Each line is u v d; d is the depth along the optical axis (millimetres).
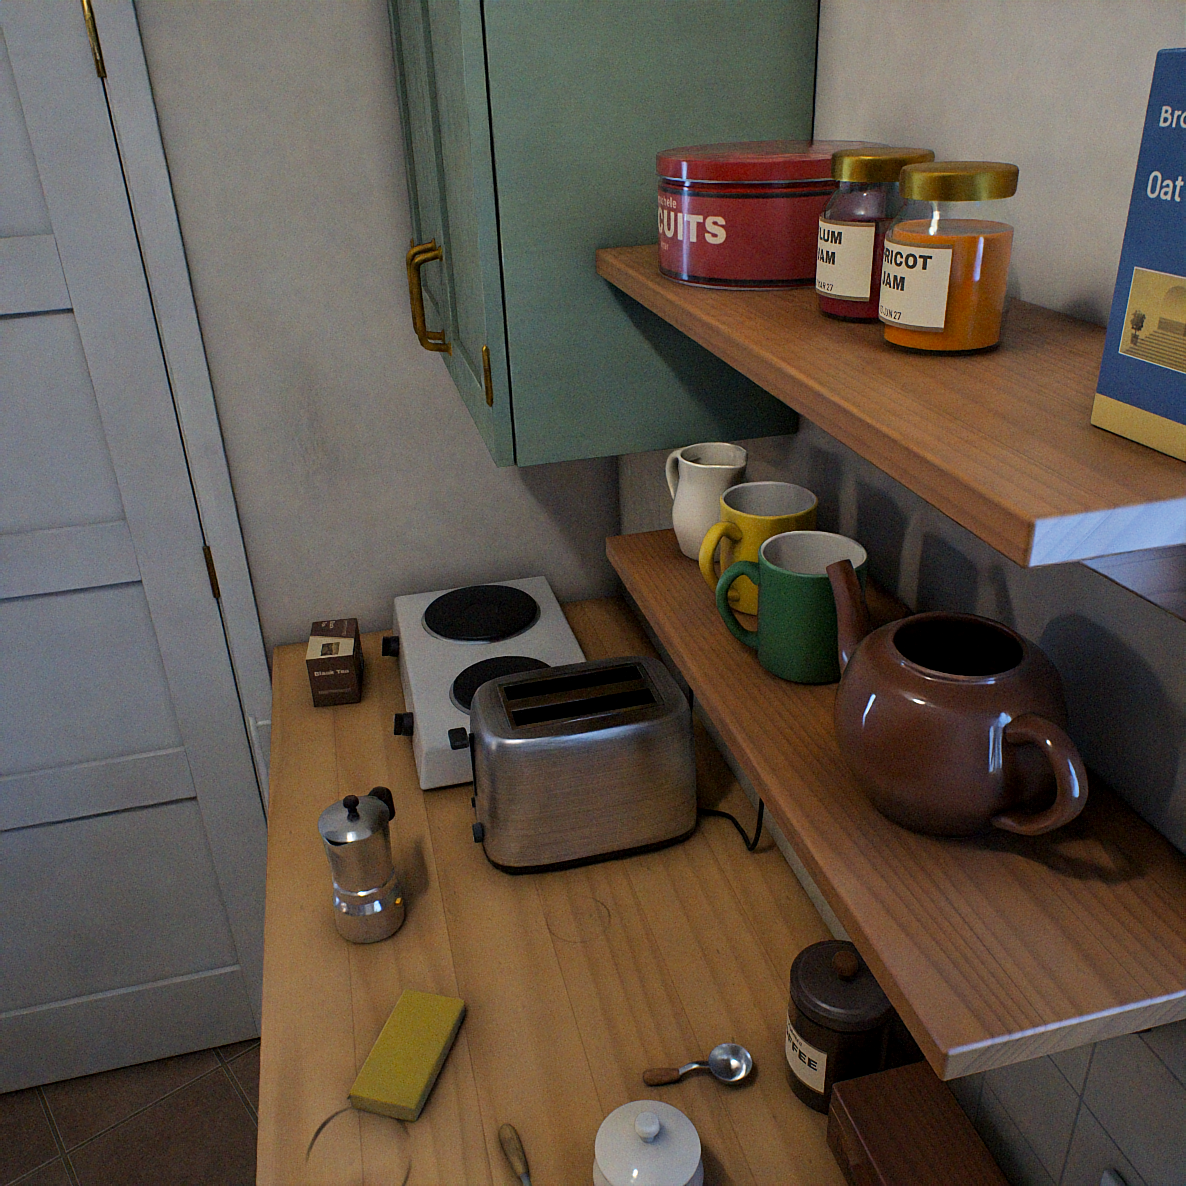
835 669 807
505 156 908
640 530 1729
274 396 1630
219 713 1841
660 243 816
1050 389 526
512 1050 1055
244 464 1664
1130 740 667
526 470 1782
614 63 897
